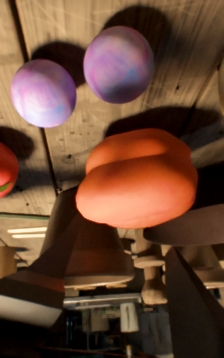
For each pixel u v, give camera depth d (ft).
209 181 0.895
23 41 0.510
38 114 0.467
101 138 0.751
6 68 0.525
